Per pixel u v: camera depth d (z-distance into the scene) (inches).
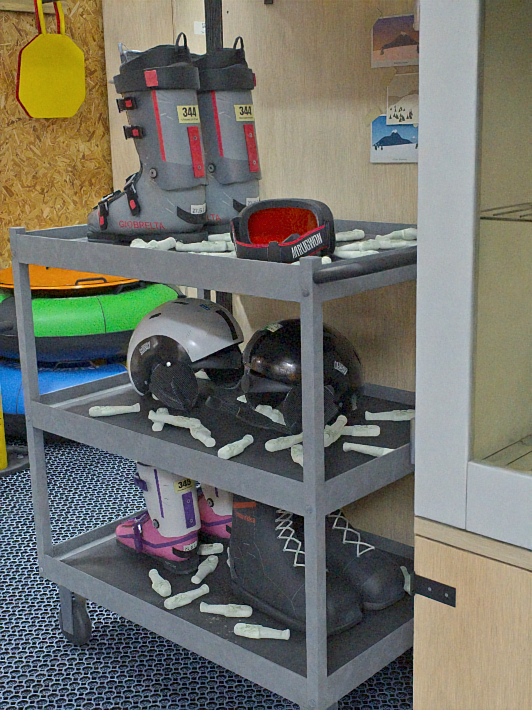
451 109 51.07
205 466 67.01
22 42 155.32
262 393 78.68
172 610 75.78
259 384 73.54
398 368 82.69
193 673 81.70
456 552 56.63
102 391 86.58
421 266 54.22
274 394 79.33
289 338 72.79
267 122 87.28
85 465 130.86
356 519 89.23
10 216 158.16
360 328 84.63
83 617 84.57
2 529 111.43
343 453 69.27
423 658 59.87
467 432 54.35
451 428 54.95
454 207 52.08
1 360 145.16
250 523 74.25
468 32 49.57
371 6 77.60
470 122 50.47
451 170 51.77
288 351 72.24
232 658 69.04
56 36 153.89
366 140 80.41
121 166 169.24
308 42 82.49
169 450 69.33
